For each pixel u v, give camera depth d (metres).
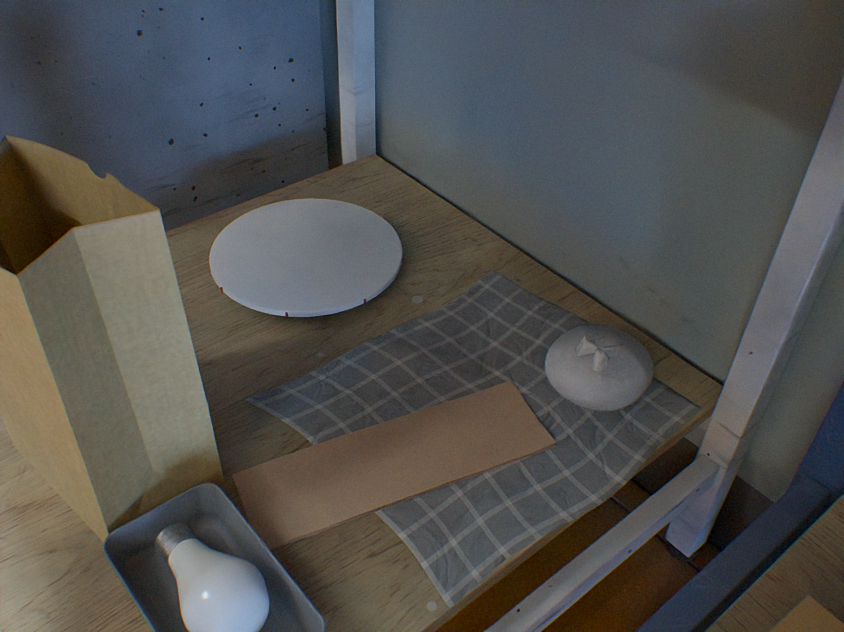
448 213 0.955
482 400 0.725
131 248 0.491
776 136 0.636
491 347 0.783
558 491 0.658
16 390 0.564
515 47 0.812
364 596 0.584
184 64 0.915
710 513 0.811
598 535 0.889
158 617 0.563
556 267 0.901
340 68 0.983
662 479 0.909
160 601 0.573
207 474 0.636
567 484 0.664
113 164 0.923
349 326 0.800
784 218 0.659
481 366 0.763
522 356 0.776
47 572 0.589
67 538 0.611
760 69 0.623
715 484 0.778
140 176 0.953
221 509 0.615
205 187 1.021
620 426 0.713
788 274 0.622
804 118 0.612
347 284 0.813
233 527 0.607
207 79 0.943
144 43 0.872
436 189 1.016
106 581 0.585
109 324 0.517
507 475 0.668
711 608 0.575
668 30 0.671
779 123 0.629
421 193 0.985
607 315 0.826
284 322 0.801
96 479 0.548
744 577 0.595
